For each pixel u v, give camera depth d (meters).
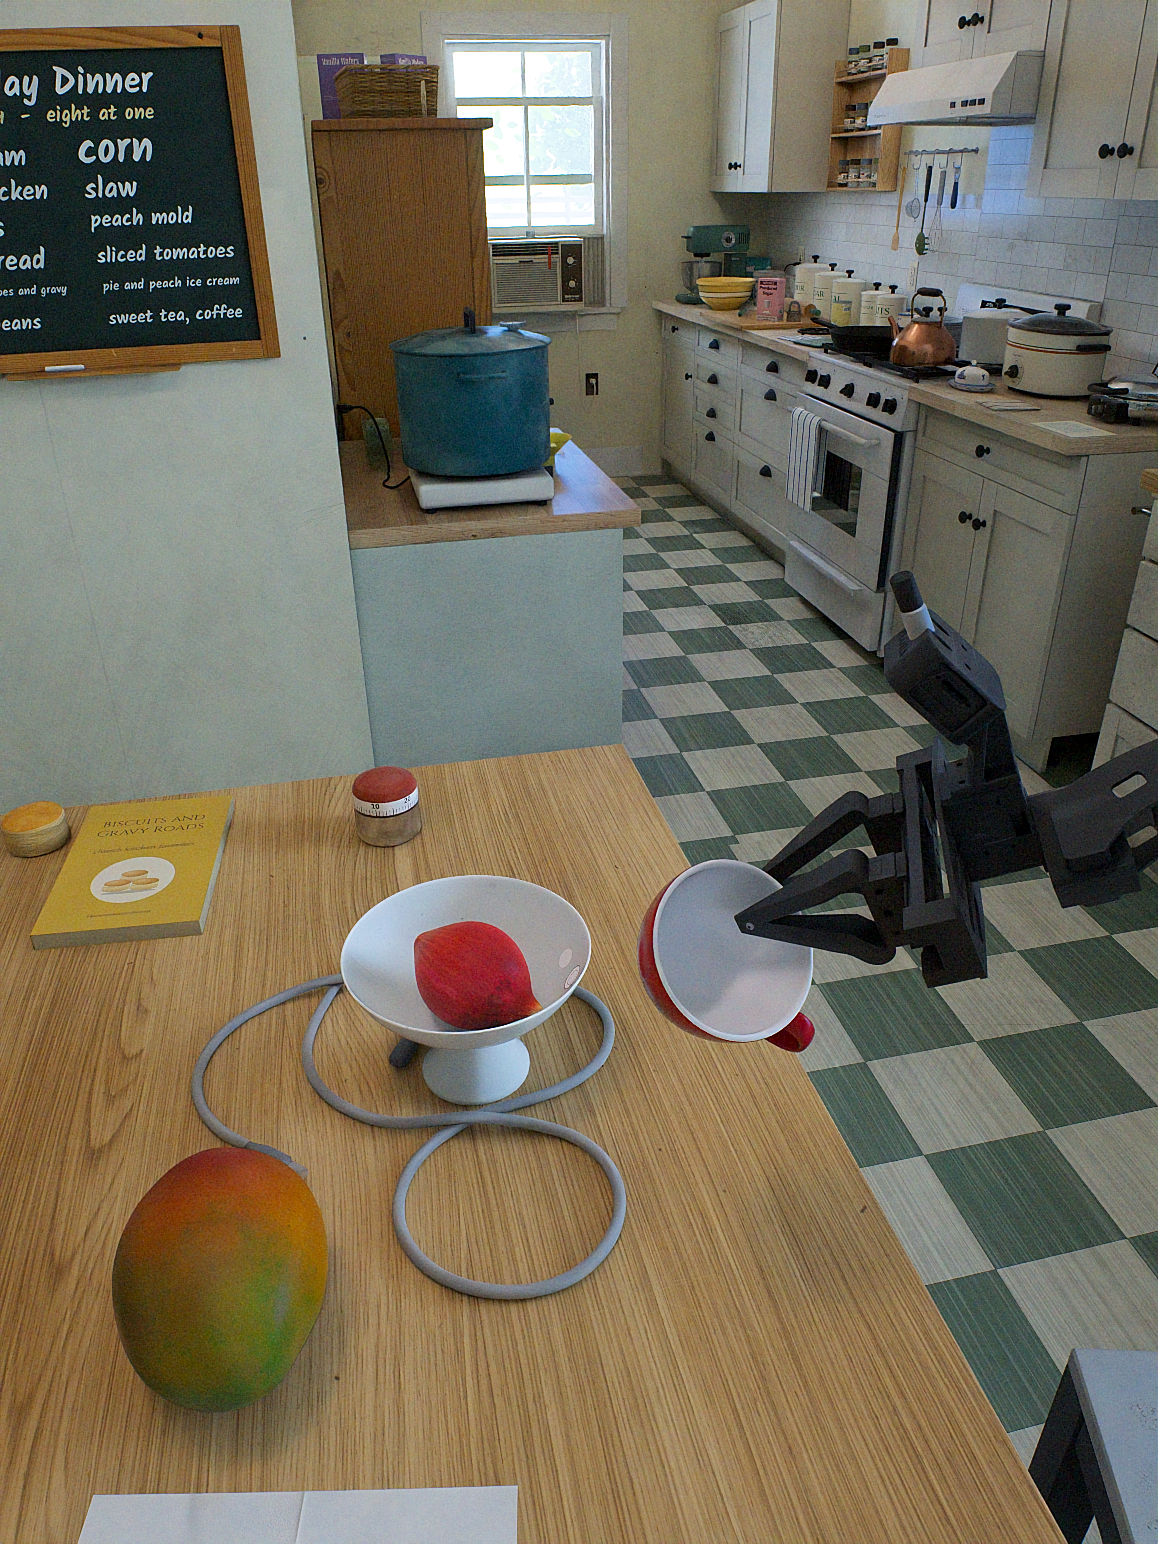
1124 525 2.670
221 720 2.198
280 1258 0.547
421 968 0.703
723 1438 0.544
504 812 1.094
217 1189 0.566
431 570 2.280
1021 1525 0.503
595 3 4.965
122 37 1.625
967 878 0.491
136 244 1.767
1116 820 0.449
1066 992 2.184
